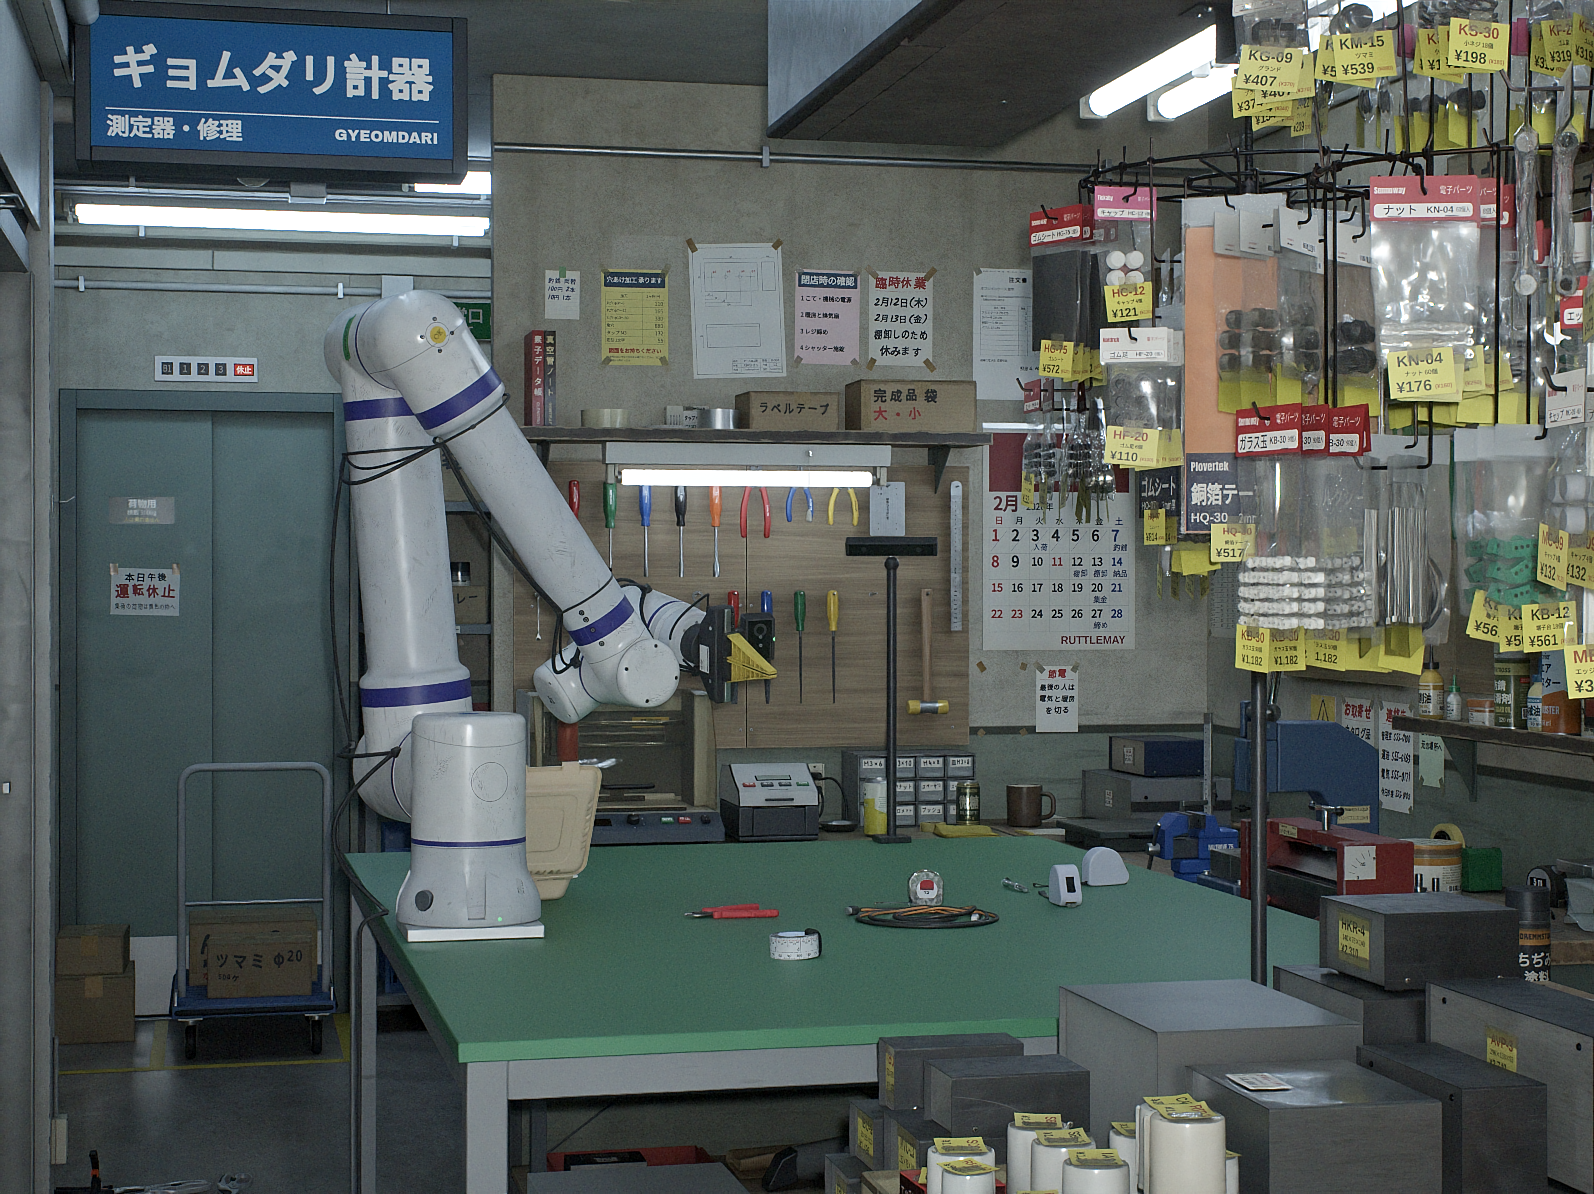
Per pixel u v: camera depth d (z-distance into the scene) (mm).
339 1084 7109
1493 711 4447
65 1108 6801
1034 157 5827
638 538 5606
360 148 4710
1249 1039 2328
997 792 5816
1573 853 4329
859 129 3091
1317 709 5322
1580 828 4307
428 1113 6724
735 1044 2774
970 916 3705
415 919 3473
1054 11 2448
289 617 8289
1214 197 5882
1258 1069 2279
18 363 4752
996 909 3783
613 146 5599
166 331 8143
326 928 7484
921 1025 2824
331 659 8319
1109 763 5785
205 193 7301
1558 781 4377
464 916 3452
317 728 8311
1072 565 5849
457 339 3508
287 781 8291
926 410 5581
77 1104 6852
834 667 5662
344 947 8265
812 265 5714
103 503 8139
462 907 3452
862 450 5543
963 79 2781
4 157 3957
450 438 3530
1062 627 5845
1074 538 5850
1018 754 5826
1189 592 2627
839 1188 2495
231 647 8249
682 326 5649
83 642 8128
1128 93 3073
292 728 8293
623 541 5599
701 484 5491
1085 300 2362
